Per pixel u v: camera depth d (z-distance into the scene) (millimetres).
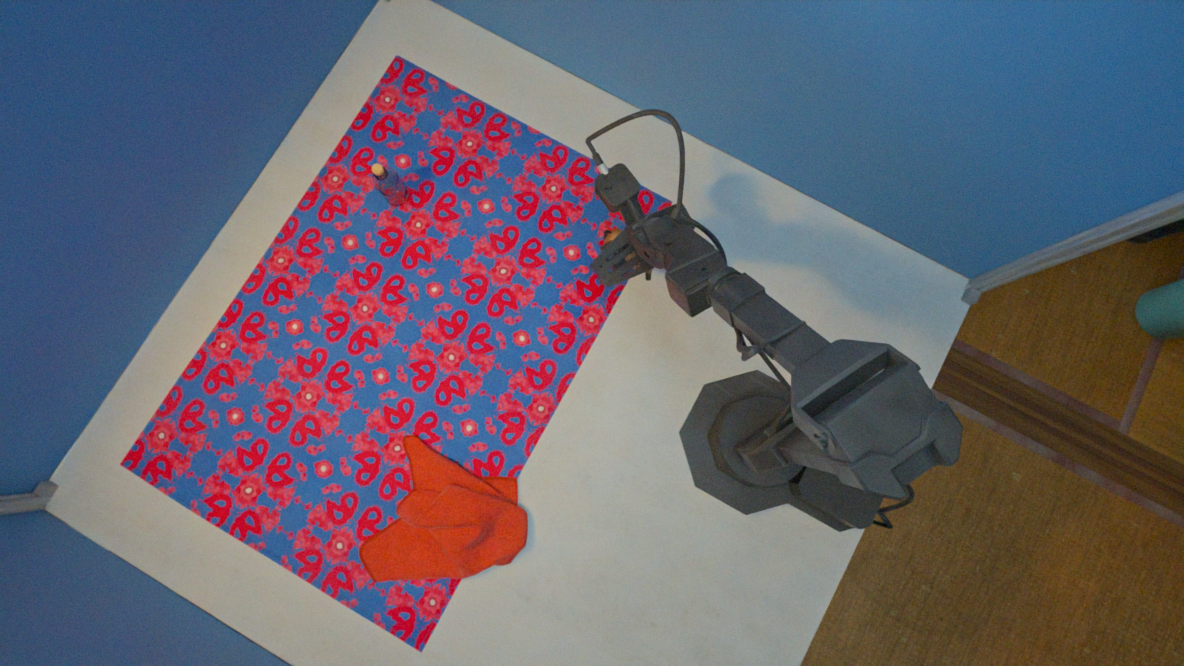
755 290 606
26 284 724
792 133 858
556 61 1005
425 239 968
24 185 665
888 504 1609
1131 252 1718
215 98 835
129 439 920
